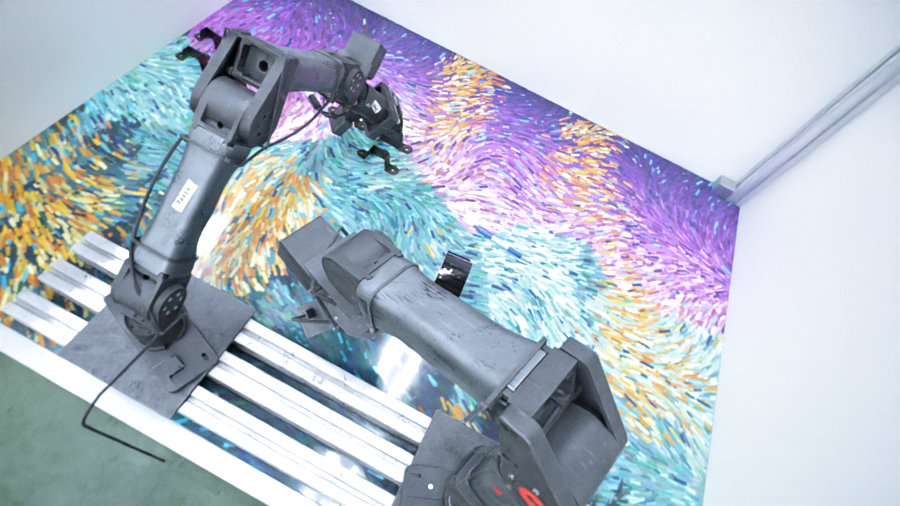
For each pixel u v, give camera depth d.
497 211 1.037
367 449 0.715
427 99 1.165
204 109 0.592
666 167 1.227
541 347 0.364
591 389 0.383
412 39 1.266
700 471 0.843
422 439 0.727
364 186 0.995
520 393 0.338
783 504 0.666
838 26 0.884
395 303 0.415
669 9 0.982
